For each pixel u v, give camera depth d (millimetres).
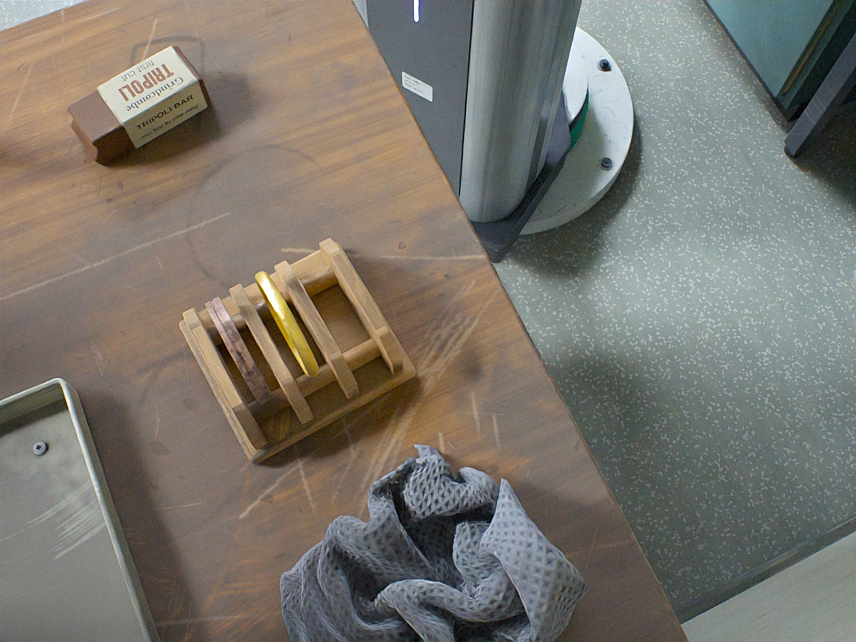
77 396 525
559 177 1576
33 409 523
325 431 528
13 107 604
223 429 527
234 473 518
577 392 1482
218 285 560
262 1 642
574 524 513
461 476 499
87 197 580
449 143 1244
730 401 1484
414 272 567
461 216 583
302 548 503
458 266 570
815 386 1498
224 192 584
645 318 1534
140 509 508
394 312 557
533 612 442
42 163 589
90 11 636
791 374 1504
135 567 494
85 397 531
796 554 1296
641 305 1543
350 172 592
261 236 574
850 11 1369
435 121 1215
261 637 485
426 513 487
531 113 1169
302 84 617
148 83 577
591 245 1582
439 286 564
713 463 1445
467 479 495
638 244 1585
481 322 556
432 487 486
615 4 1781
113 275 561
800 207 1623
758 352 1517
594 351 1509
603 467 1438
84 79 614
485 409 536
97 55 622
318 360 532
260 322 507
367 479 519
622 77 1659
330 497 514
